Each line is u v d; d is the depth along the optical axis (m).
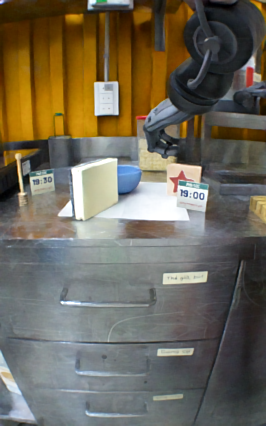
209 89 0.258
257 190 0.609
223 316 0.487
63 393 0.586
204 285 0.455
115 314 0.476
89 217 0.476
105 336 0.499
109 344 0.510
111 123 0.989
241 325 0.500
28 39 0.827
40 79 0.911
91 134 0.982
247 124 0.705
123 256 0.419
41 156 0.975
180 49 0.881
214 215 0.493
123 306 0.417
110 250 0.414
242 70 0.652
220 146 0.976
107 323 0.485
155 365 0.540
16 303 0.465
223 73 0.230
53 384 0.569
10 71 0.890
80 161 0.892
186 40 0.220
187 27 0.208
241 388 0.601
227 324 0.497
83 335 0.498
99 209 0.499
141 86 0.936
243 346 0.528
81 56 0.884
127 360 0.531
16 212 0.508
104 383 0.566
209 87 0.255
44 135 0.997
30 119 0.949
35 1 0.640
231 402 0.630
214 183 0.644
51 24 0.810
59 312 0.473
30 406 0.650
